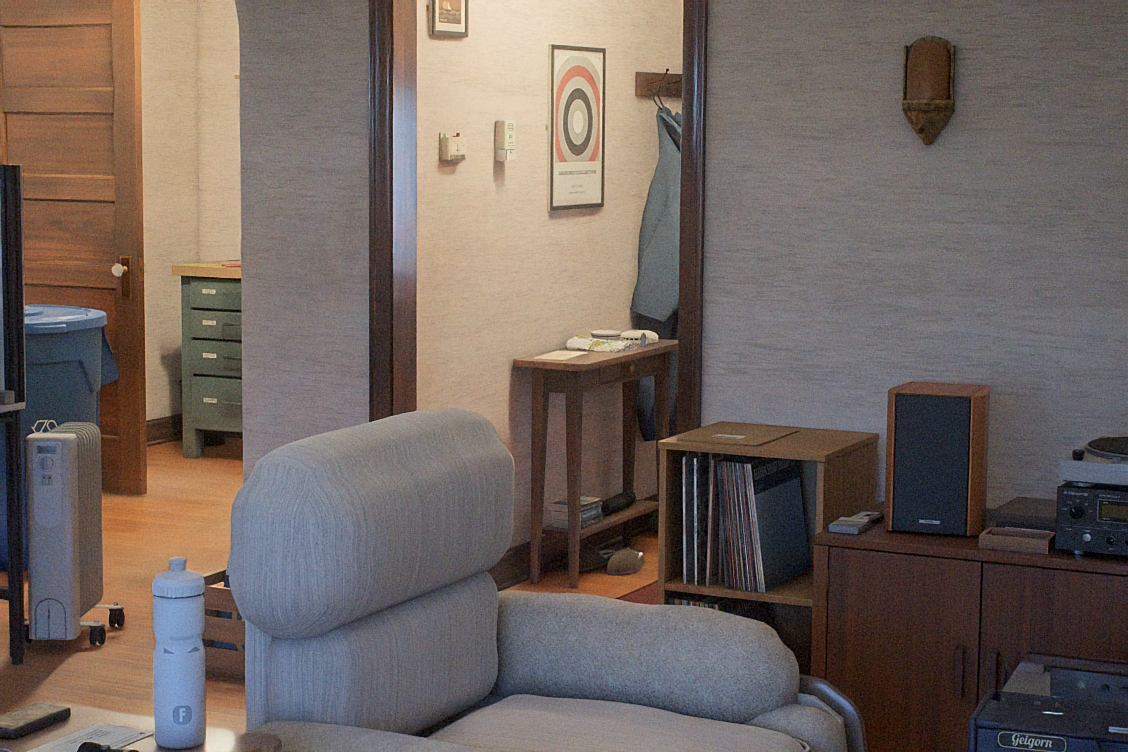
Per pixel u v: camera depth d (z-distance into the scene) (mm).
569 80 7351
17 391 5992
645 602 6916
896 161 5385
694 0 5570
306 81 6143
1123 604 4519
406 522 3644
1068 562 4562
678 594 5355
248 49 6220
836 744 3842
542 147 7228
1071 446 5260
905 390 4852
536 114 7174
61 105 8771
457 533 3805
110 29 8621
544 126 7232
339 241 6147
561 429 7487
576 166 7440
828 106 5451
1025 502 4914
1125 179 5136
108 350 7684
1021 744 3984
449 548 3783
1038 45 5197
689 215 5637
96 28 8656
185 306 9700
